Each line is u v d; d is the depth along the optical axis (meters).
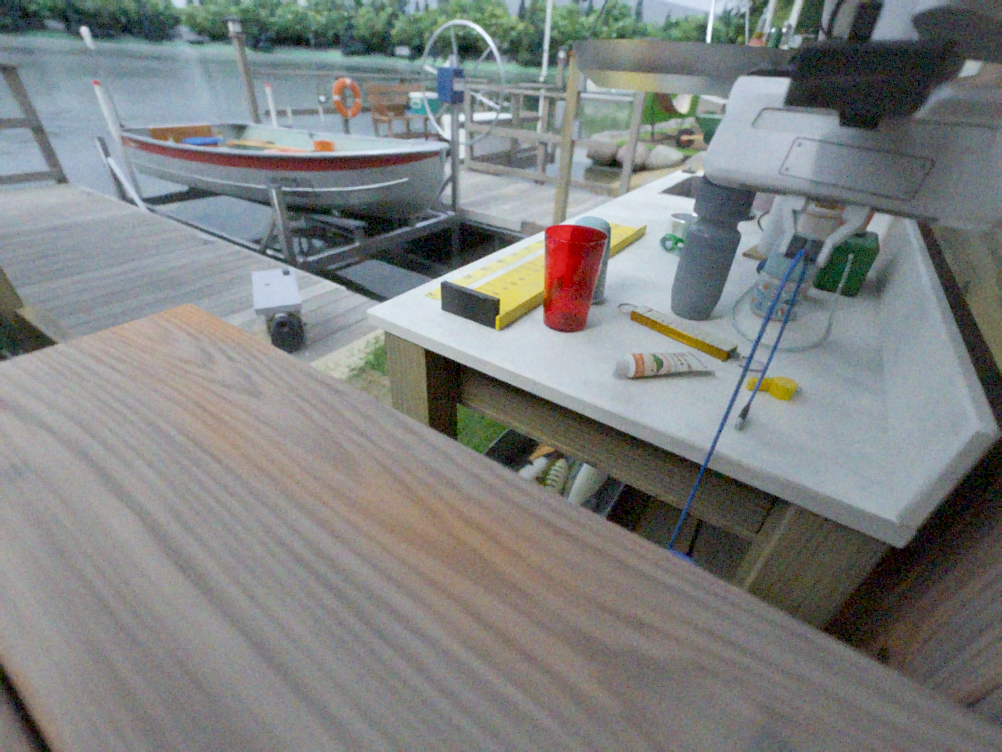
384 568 0.228
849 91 0.258
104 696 0.178
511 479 0.282
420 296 0.717
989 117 0.284
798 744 0.177
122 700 0.177
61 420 0.305
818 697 0.191
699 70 0.496
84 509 0.248
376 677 0.188
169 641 0.195
